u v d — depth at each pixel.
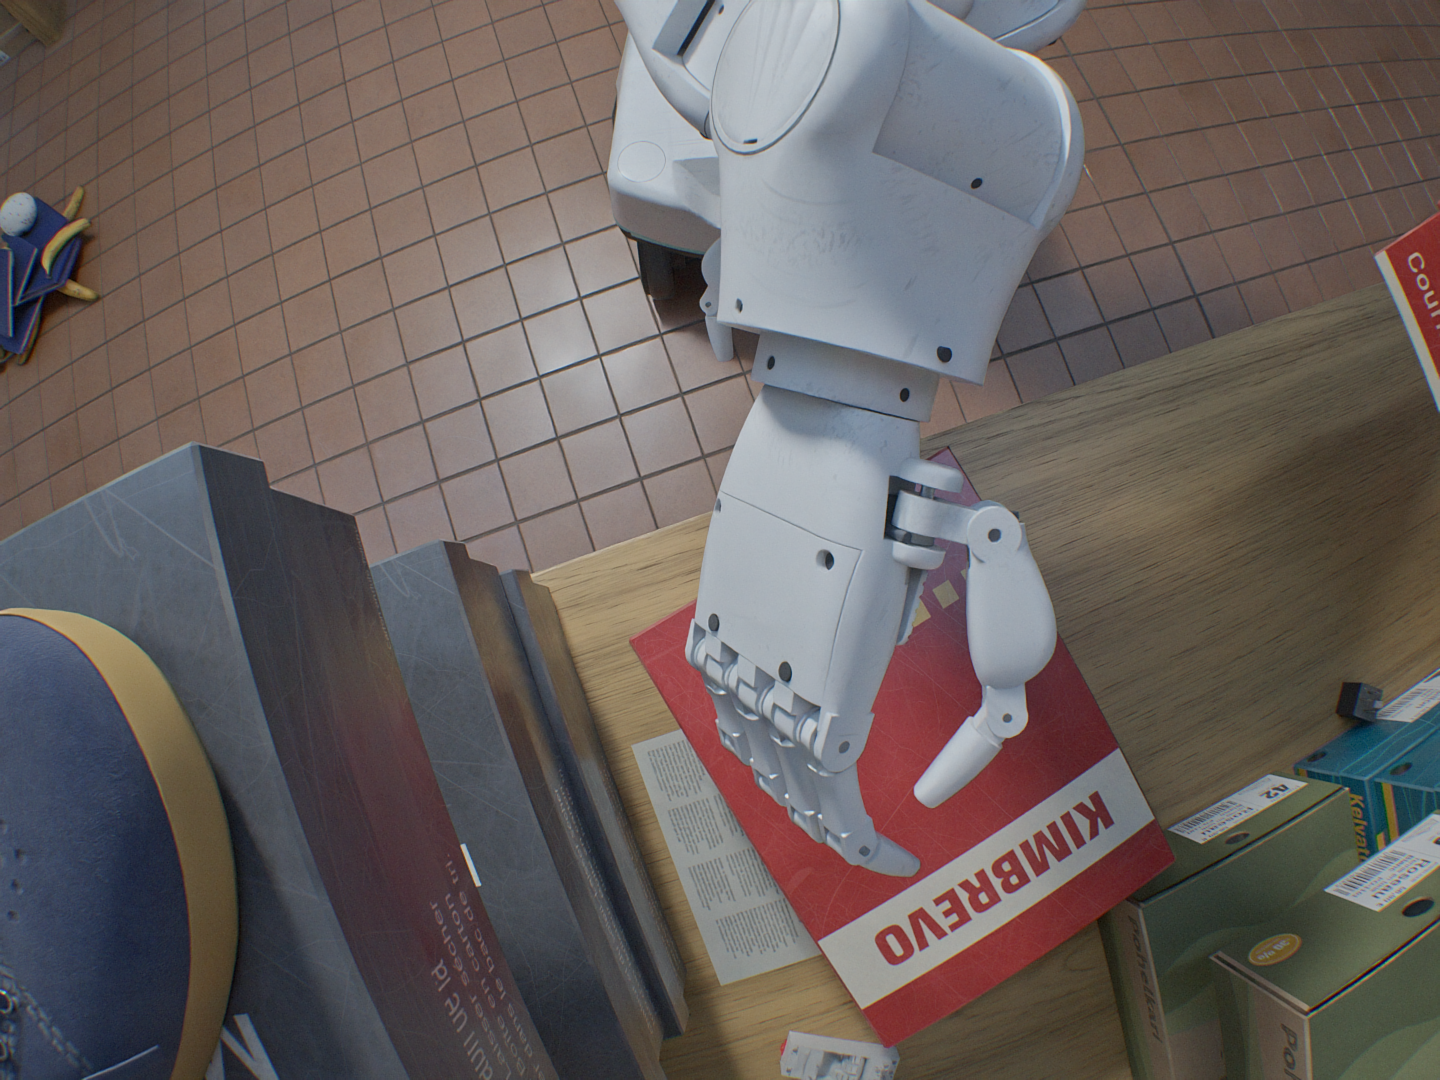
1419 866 0.397
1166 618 0.712
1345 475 0.719
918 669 0.589
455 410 1.572
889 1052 0.665
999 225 0.248
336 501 1.559
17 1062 0.143
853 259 0.232
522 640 0.598
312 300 1.602
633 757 0.713
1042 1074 0.671
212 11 1.701
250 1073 0.207
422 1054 0.220
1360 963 0.346
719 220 1.252
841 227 0.229
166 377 1.598
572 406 1.564
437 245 1.607
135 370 1.602
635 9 0.307
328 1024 0.208
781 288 0.240
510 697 0.498
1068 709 0.583
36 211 1.580
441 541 0.479
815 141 0.222
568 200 1.606
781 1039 0.683
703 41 0.295
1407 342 0.731
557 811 0.500
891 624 0.257
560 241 1.598
